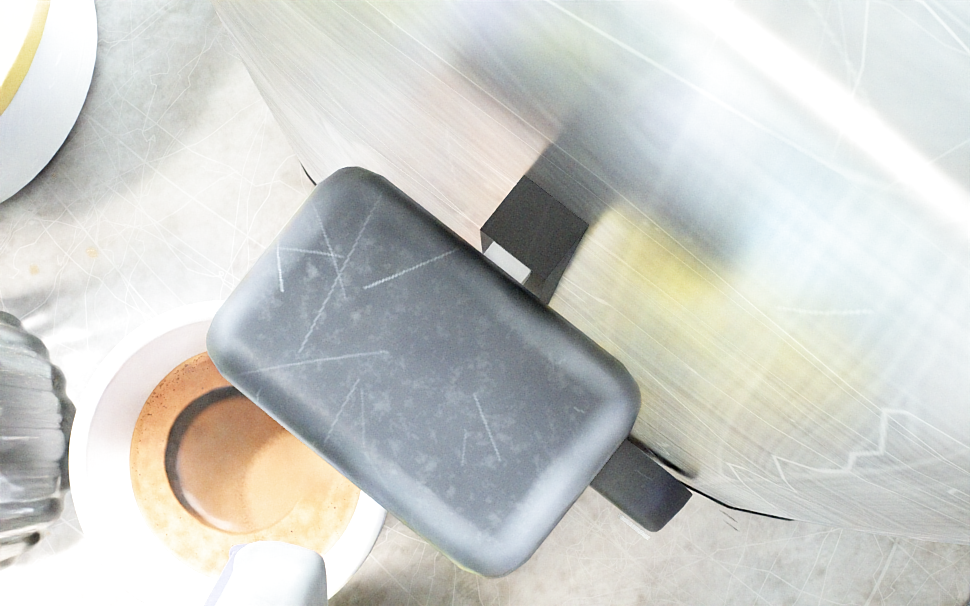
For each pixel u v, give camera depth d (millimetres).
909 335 95
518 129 109
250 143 290
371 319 113
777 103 88
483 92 108
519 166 117
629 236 113
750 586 279
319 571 161
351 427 112
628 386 113
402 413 112
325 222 114
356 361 112
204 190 289
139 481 255
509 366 112
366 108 137
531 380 112
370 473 112
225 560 254
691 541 280
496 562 112
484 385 112
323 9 117
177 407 257
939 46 86
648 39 90
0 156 259
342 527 254
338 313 113
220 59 292
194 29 293
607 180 106
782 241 96
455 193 143
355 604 280
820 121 87
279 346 113
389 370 112
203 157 290
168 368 256
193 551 254
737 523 280
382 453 112
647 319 131
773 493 181
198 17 294
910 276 90
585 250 125
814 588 279
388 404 112
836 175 88
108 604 280
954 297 89
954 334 92
